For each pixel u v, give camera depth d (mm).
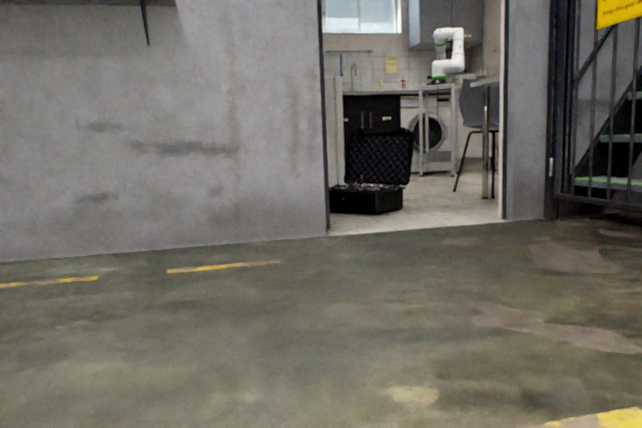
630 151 1814
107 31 1850
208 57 1935
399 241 1961
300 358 943
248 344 1019
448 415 731
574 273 1424
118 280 1557
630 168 1822
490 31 5515
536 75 2226
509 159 2293
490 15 5492
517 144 2255
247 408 773
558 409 734
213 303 1292
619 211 2416
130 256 1895
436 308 1184
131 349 1019
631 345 939
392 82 5824
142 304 1308
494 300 1223
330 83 3356
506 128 2289
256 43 1964
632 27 2290
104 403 807
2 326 1186
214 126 1976
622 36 2286
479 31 5622
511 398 770
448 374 856
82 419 762
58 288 1495
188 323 1154
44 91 1835
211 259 1789
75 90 1856
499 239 1920
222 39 1936
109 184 1927
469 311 1155
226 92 1967
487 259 1624
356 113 5199
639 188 1912
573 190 2129
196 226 2016
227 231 2045
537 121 2259
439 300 1241
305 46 2003
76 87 1855
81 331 1132
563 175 2278
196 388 844
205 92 1951
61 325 1176
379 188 2739
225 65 1952
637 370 842
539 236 1944
